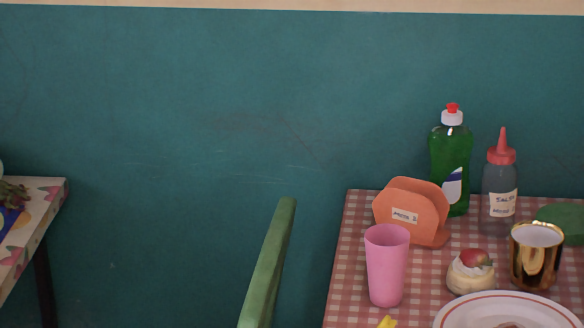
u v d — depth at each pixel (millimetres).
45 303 2296
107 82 2143
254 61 2087
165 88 2134
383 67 2062
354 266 1919
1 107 2195
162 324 2386
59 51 2126
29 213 2105
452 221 2046
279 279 2059
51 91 2166
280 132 2147
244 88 2115
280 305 2328
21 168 2252
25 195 2147
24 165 2248
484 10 1991
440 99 2077
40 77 2155
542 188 2135
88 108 2173
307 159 2167
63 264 2346
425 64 2050
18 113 2196
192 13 2059
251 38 2067
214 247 2283
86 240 2312
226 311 2351
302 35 2053
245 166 2190
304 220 2229
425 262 1926
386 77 2070
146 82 2133
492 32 2007
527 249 1794
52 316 2310
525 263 1809
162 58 2107
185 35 2080
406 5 2004
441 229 2004
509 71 2037
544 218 2007
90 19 2088
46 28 2107
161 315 2375
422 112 2094
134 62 2117
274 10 2037
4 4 2096
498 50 2021
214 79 2114
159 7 2061
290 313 2334
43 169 2247
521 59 2024
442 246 1971
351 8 2018
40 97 2175
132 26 2085
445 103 2080
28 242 2018
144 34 2089
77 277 2356
